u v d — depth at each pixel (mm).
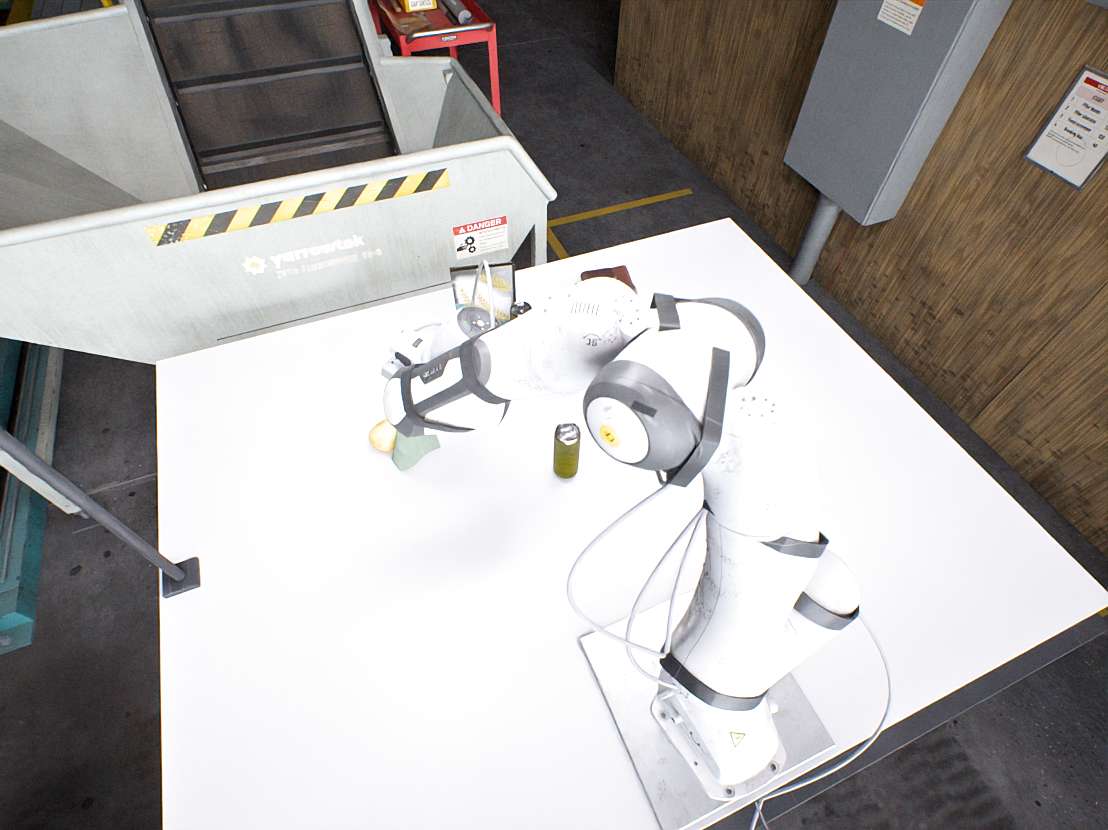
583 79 3970
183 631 1005
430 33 2260
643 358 509
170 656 980
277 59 2203
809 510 531
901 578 1088
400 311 1500
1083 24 1547
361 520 1139
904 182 2105
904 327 2353
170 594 1033
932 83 1802
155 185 1977
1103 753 1562
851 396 1355
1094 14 1520
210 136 2145
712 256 1662
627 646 680
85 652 1667
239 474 1197
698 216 3022
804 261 2607
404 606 1039
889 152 2007
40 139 1855
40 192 1711
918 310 2270
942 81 1804
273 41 2200
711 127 3090
